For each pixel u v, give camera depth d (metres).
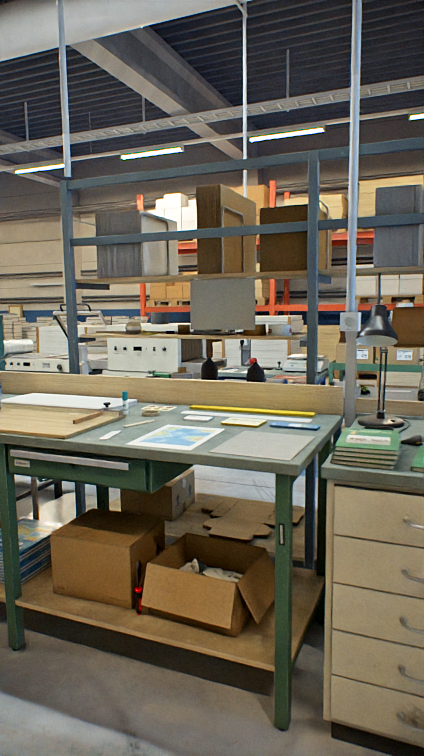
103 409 2.231
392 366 4.031
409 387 4.150
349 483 1.541
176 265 2.993
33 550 2.304
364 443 1.564
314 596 2.127
